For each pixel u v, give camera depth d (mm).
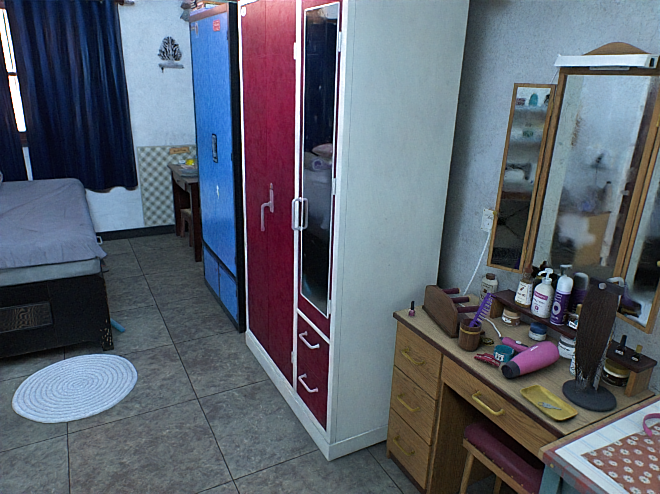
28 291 2646
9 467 2078
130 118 4606
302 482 2052
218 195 3205
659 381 1495
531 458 1625
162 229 5065
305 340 2130
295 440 2286
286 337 2433
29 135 4201
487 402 1554
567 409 1396
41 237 2803
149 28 4450
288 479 2065
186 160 4828
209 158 3286
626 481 1064
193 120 4885
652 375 1511
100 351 2950
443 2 1706
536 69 1732
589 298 1359
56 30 4006
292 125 2039
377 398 2179
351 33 1579
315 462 2160
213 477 2062
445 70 1800
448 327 1790
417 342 1847
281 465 2137
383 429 2257
